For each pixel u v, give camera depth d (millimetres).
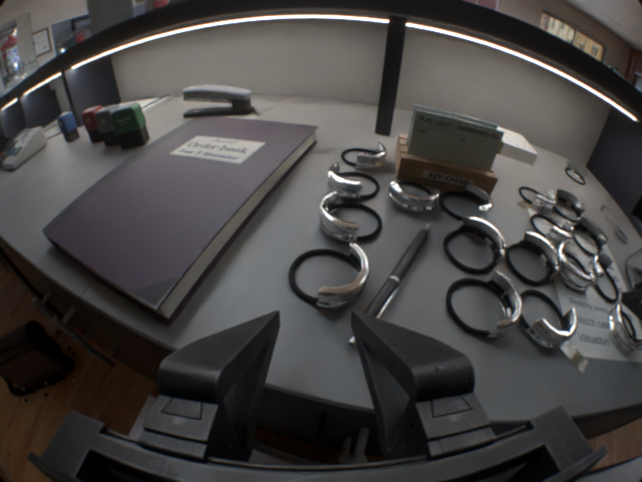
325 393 138
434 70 432
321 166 312
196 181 243
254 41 467
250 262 205
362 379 144
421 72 443
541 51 210
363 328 116
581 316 165
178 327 161
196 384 62
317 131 391
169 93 589
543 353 147
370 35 417
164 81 565
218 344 84
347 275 199
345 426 224
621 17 1057
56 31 1823
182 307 170
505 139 382
